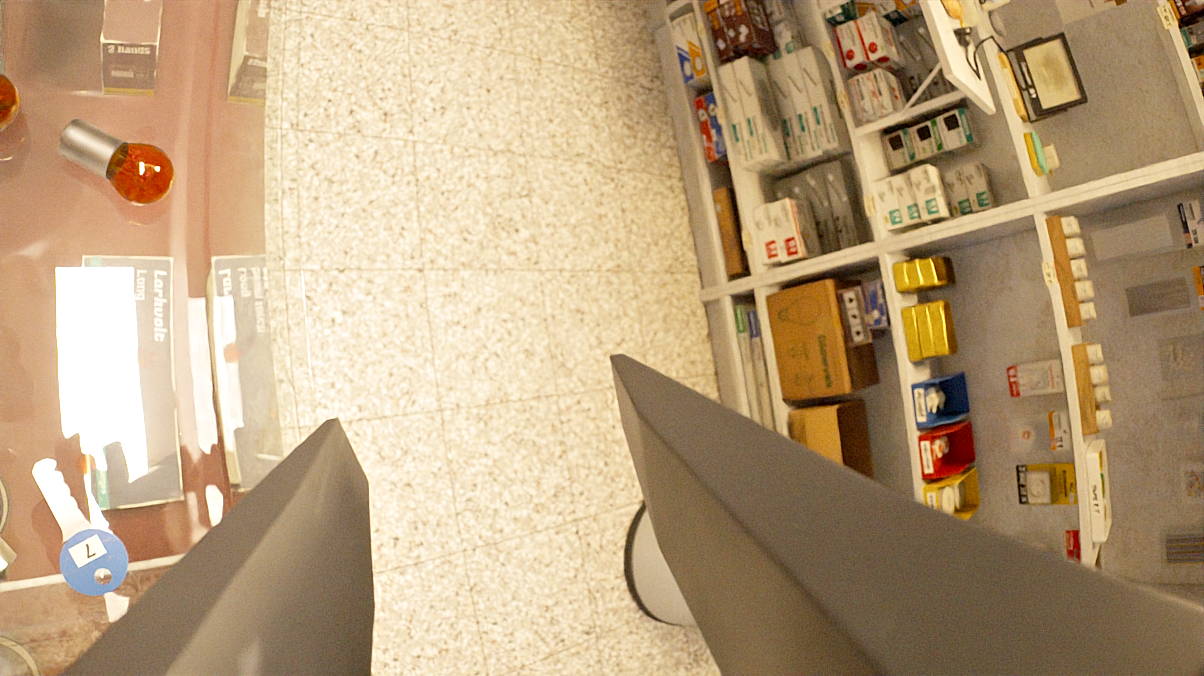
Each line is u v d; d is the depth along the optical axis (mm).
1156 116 1081
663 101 1921
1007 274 1390
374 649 1077
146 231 577
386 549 1139
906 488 1620
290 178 1131
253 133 1089
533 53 1601
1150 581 1118
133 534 521
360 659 55
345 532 60
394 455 1189
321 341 1131
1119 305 1184
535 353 1452
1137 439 1157
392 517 1161
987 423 1444
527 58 1584
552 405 1458
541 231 1522
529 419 1411
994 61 1160
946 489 1356
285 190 1122
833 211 1683
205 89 1030
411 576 1160
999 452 1419
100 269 474
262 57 1114
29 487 461
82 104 538
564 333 1517
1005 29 1320
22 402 470
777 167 1780
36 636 707
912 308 1389
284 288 1097
